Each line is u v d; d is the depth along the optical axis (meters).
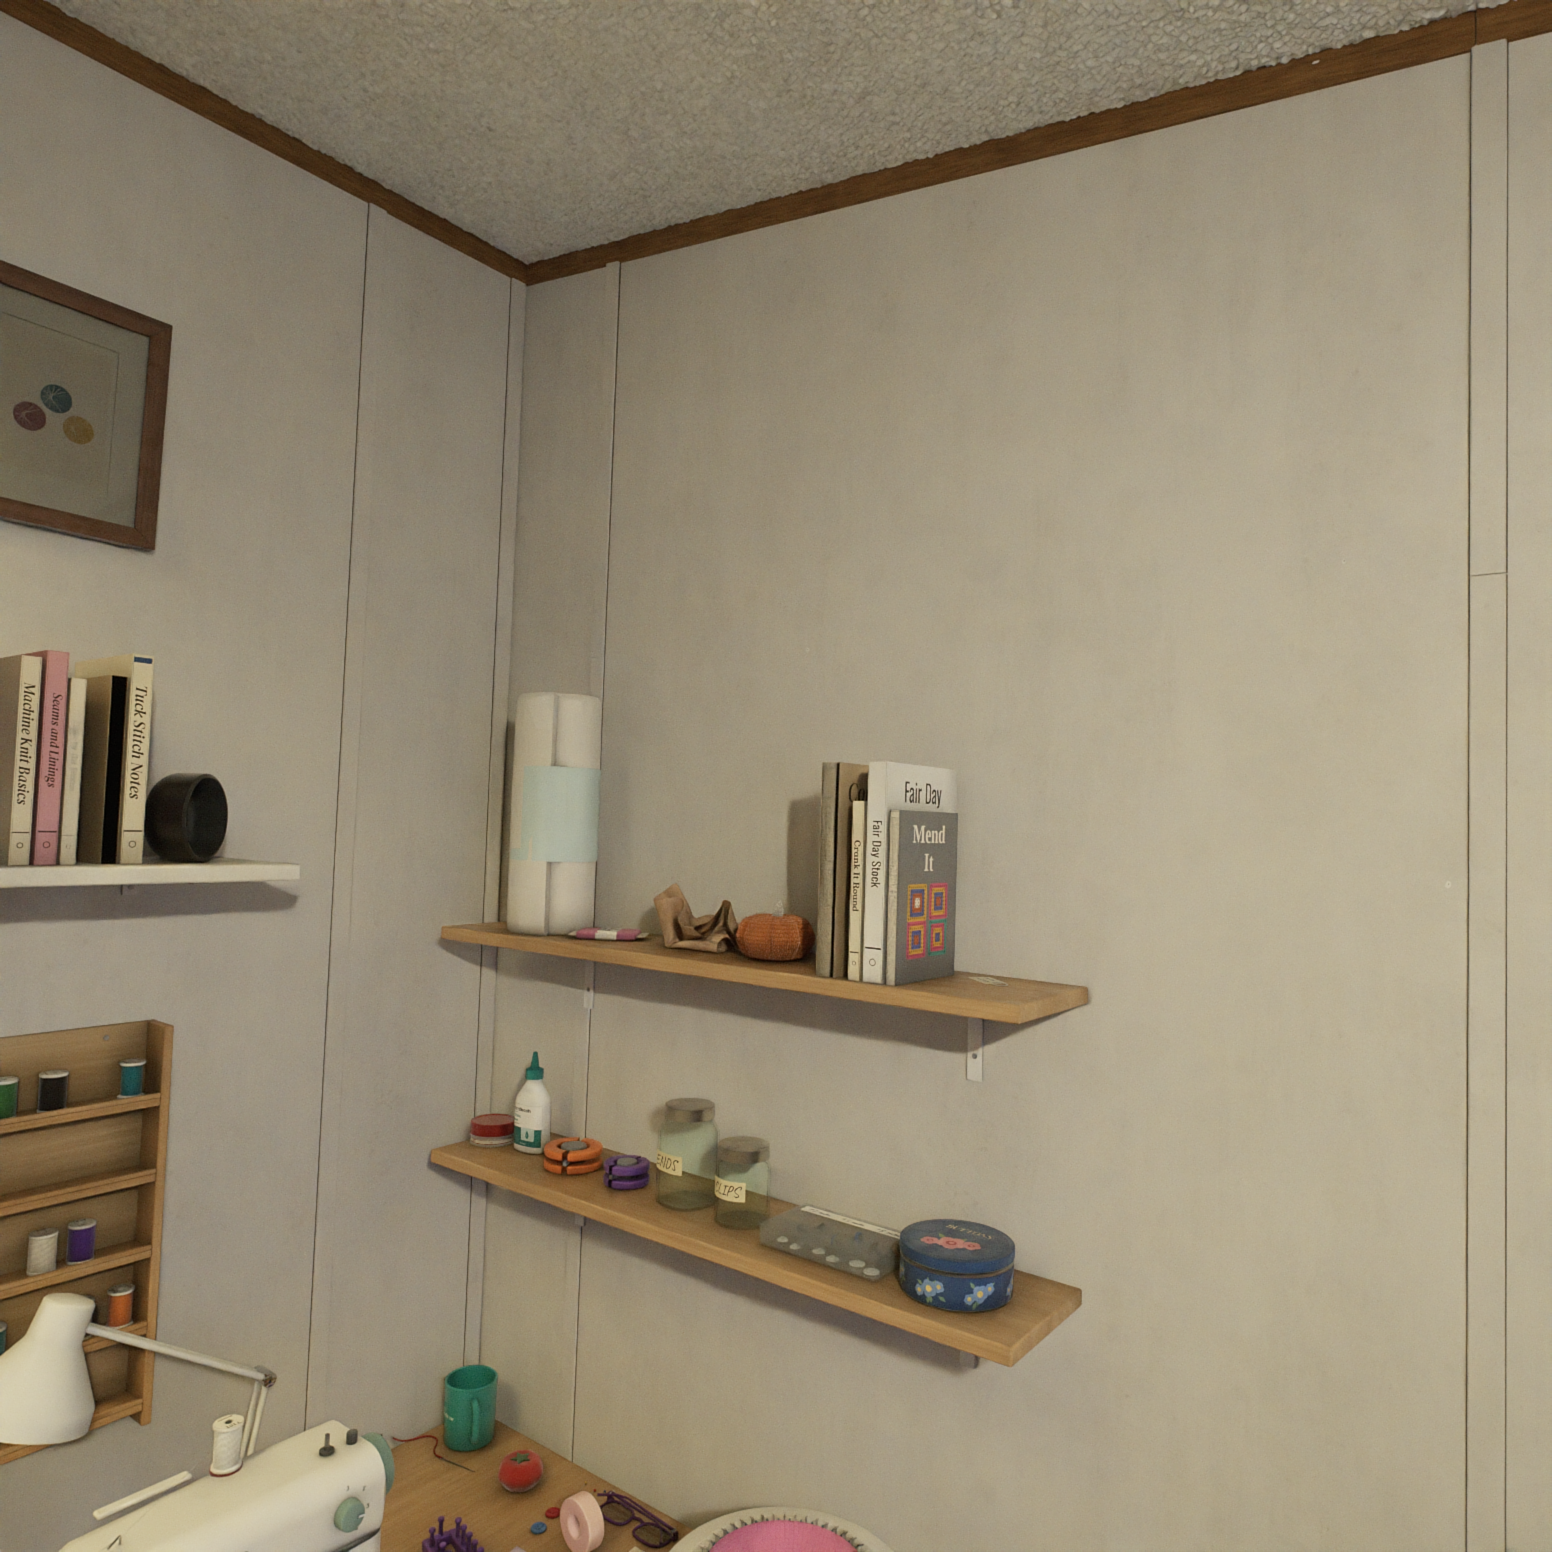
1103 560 1.267
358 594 1.669
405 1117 1.738
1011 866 1.315
